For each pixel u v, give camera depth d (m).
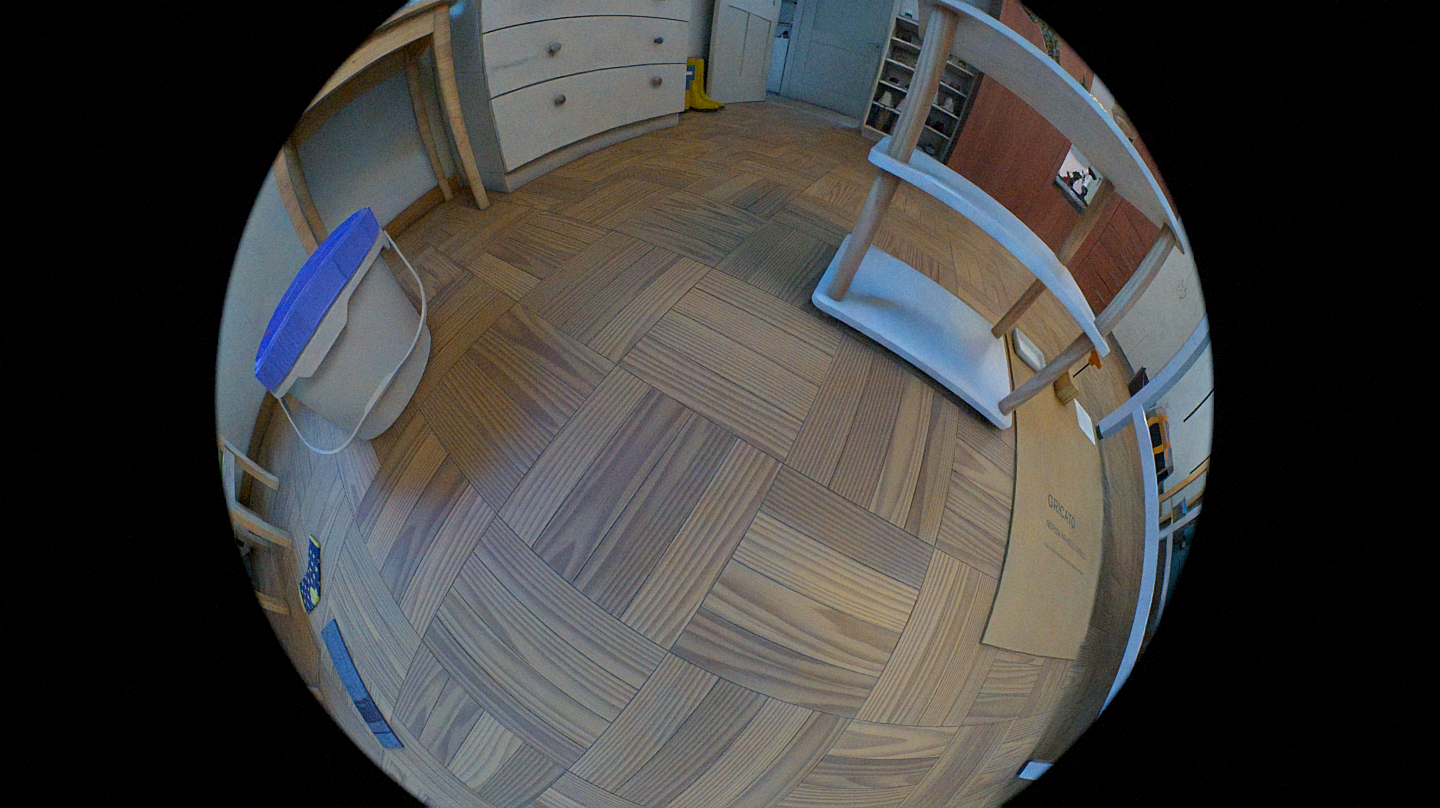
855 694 0.206
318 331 0.122
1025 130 0.569
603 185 0.643
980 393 0.372
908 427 0.374
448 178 0.647
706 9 0.799
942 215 0.847
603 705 0.190
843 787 0.122
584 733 0.165
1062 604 0.206
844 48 1.494
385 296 0.239
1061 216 0.763
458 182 0.699
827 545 0.295
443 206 0.650
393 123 0.273
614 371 0.377
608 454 0.326
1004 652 0.198
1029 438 0.377
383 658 0.121
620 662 0.219
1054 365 0.245
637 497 0.307
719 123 1.088
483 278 0.454
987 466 0.352
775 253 0.526
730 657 0.233
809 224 0.602
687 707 0.200
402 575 0.205
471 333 0.390
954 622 0.241
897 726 0.171
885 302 0.439
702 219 0.567
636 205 0.587
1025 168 0.761
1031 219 0.965
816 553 0.291
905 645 0.233
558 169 0.721
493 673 0.181
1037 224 0.951
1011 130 0.647
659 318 0.424
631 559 0.275
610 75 0.575
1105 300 0.770
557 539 0.274
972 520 0.310
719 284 0.469
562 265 0.473
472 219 0.576
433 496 0.268
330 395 0.172
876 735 0.169
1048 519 0.298
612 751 0.156
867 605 0.262
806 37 1.543
